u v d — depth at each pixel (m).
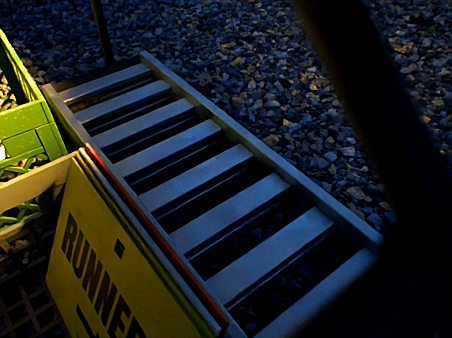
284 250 0.566
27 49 1.163
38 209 0.654
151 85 0.896
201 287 0.349
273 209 0.668
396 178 0.094
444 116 0.900
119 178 0.649
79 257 0.494
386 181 0.097
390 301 0.080
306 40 1.179
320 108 0.932
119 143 0.761
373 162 0.099
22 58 1.132
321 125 0.868
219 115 0.771
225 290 0.522
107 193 0.443
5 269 0.624
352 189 0.736
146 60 0.951
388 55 0.093
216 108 0.788
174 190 0.656
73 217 0.501
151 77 0.973
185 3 1.404
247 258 0.557
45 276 0.611
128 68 0.954
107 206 0.434
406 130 0.091
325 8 0.091
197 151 0.767
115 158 0.807
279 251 0.565
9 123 0.538
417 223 0.093
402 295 0.082
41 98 0.551
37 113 0.554
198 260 0.631
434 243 0.087
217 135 0.777
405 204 0.095
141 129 0.779
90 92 0.883
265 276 0.543
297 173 0.650
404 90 0.093
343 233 0.599
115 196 0.433
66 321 0.539
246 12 1.350
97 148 0.705
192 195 0.682
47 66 1.090
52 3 1.449
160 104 0.900
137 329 0.401
